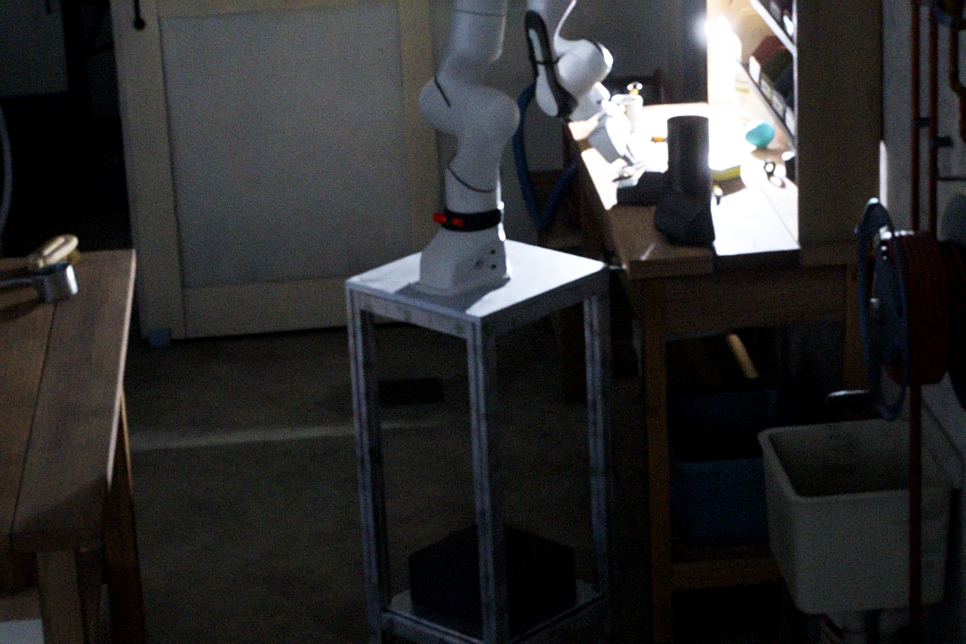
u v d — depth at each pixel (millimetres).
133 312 8250
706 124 5808
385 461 7030
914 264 4559
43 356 5281
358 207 7901
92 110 9973
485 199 5544
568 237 7201
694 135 5801
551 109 5776
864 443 5459
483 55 5467
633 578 6284
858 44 5534
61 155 9425
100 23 9877
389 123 7831
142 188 7807
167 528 6696
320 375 7652
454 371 7626
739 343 6584
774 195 5987
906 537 5154
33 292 5654
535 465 6952
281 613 6206
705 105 6723
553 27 5671
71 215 9239
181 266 7911
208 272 7923
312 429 7268
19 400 5060
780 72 5994
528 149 7890
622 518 6609
